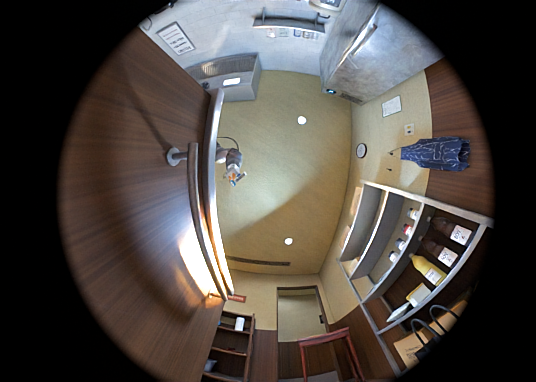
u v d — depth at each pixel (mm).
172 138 142
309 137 1724
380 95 773
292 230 2163
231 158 752
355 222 1164
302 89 1469
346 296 1229
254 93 1362
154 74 52
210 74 1065
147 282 79
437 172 347
